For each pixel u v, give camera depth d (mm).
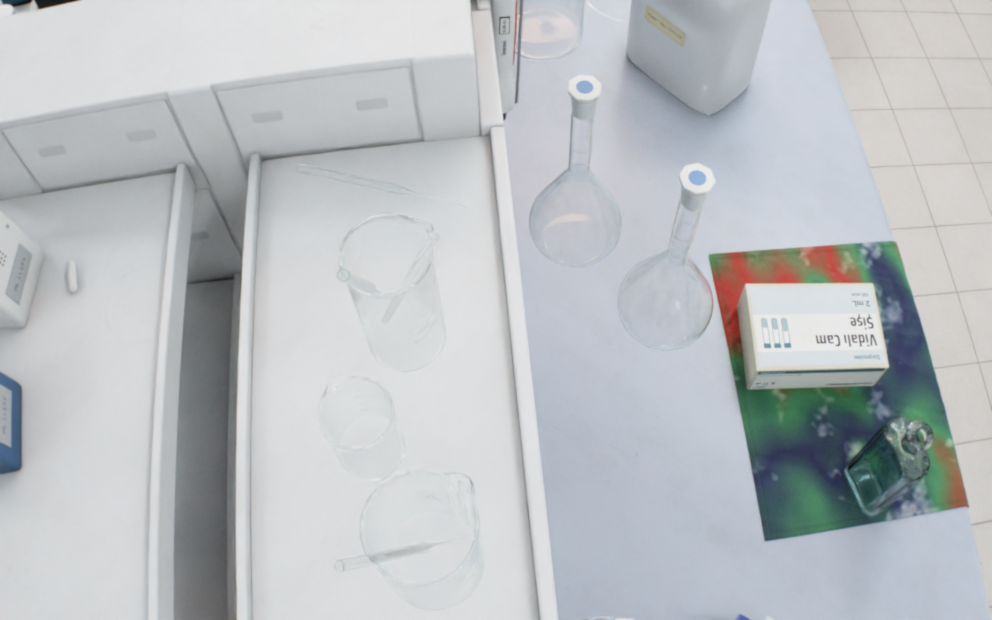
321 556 626
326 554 627
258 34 708
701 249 1263
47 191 773
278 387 683
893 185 2382
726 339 1203
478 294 714
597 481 1123
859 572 1063
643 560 1079
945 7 2699
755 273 1245
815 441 1138
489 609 610
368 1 721
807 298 1159
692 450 1138
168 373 684
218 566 811
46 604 607
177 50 704
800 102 1379
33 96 691
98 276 728
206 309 928
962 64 2588
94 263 734
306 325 705
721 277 1243
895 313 1216
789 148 1339
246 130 738
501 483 649
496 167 752
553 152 1338
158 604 600
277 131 745
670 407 1163
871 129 2467
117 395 681
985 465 2030
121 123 706
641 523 1099
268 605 611
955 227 2323
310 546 630
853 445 1134
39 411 675
